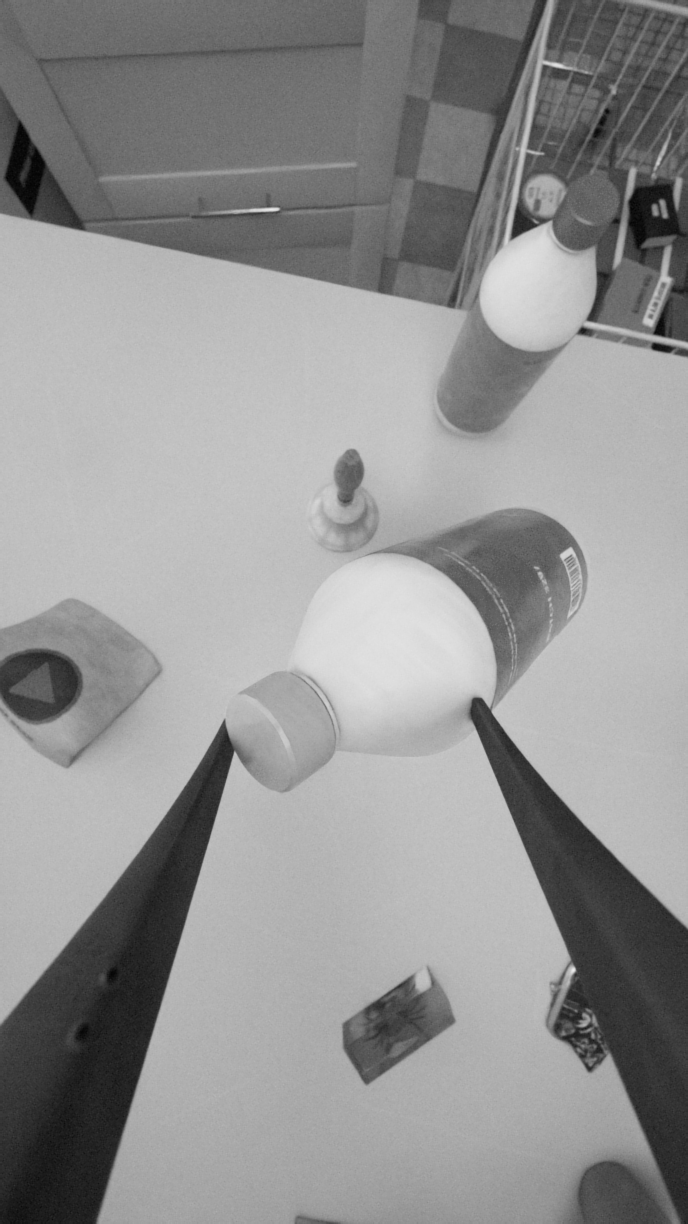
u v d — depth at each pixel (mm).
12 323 484
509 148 691
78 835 457
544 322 315
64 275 488
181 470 480
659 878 470
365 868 463
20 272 487
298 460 484
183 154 915
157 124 859
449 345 496
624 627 484
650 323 754
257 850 461
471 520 231
